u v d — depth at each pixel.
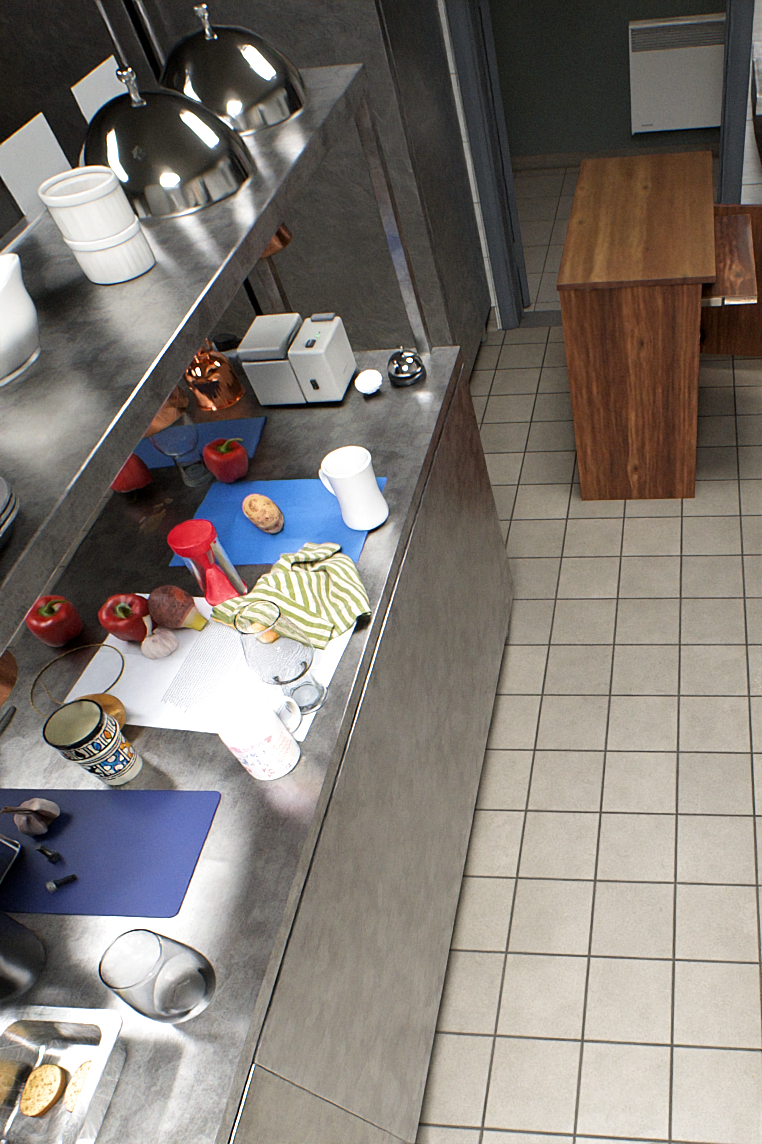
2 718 1.239
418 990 1.566
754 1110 1.668
